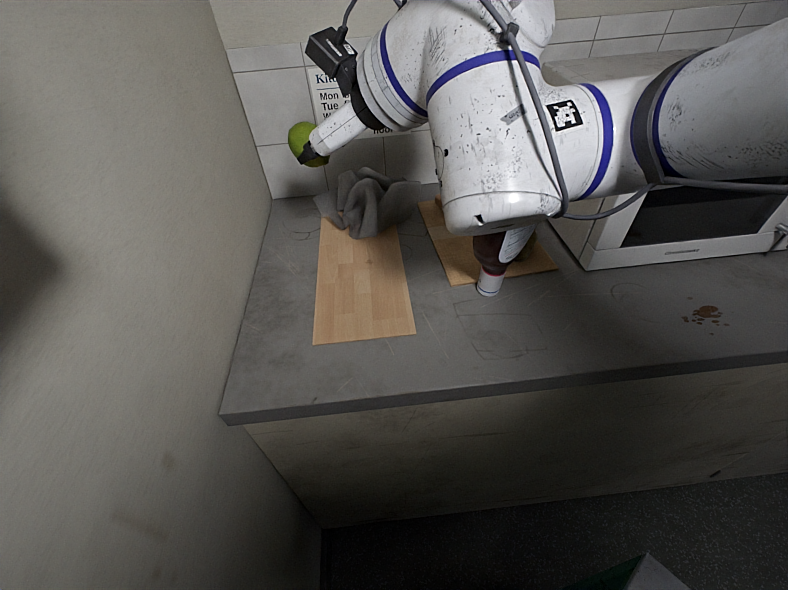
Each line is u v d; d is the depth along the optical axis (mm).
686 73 234
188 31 556
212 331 531
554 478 951
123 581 316
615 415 700
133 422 349
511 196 273
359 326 607
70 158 307
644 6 718
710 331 562
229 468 538
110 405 323
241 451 587
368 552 1132
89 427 298
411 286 672
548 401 631
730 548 1087
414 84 337
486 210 280
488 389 530
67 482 273
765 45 188
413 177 921
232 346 595
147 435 367
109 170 353
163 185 443
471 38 277
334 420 607
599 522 1153
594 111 279
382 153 869
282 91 756
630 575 525
